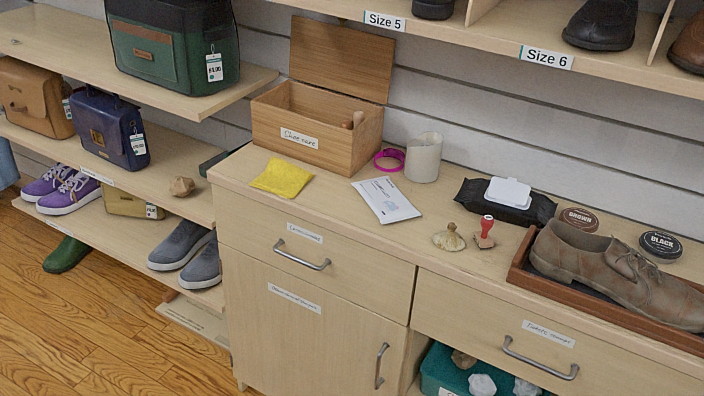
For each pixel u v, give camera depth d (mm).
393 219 1120
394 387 1288
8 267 2111
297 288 1292
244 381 1638
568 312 944
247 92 1356
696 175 1057
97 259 2168
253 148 1335
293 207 1159
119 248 1760
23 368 1751
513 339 1035
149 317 1942
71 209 1891
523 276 971
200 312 1946
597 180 1159
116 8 1275
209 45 1249
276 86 1351
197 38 1222
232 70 1335
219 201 1282
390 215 1123
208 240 1797
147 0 1220
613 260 922
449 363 1408
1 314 1924
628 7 808
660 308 900
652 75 739
